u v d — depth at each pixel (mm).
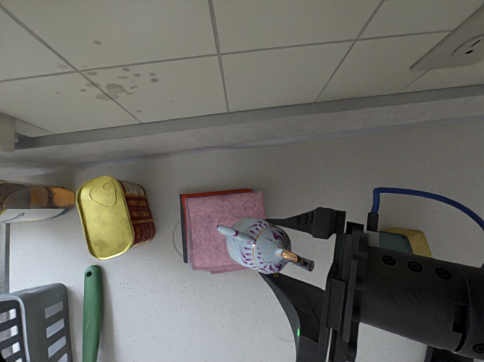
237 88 221
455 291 131
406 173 369
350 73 219
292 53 178
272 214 357
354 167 370
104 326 329
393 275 146
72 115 230
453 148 376
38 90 182
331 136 376
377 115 315
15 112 209
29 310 267
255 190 363
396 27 163
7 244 345
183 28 140
